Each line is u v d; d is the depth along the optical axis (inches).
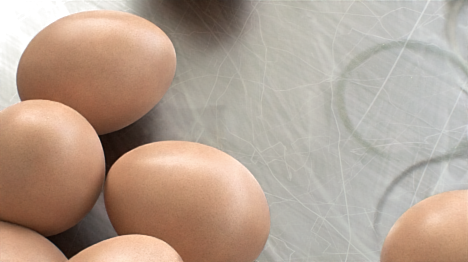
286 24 15.80
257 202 12.76
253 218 12.64
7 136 12.40
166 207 12.41
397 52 15.54
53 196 12.52
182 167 12.59
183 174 12.52
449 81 15.28
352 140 14.77
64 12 15.90
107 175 13.23
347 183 14.43
